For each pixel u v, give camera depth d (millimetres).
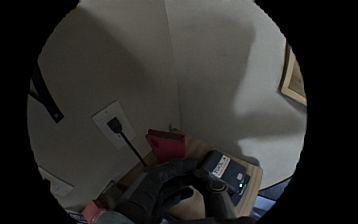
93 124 156
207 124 336
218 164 176
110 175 220
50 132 80
